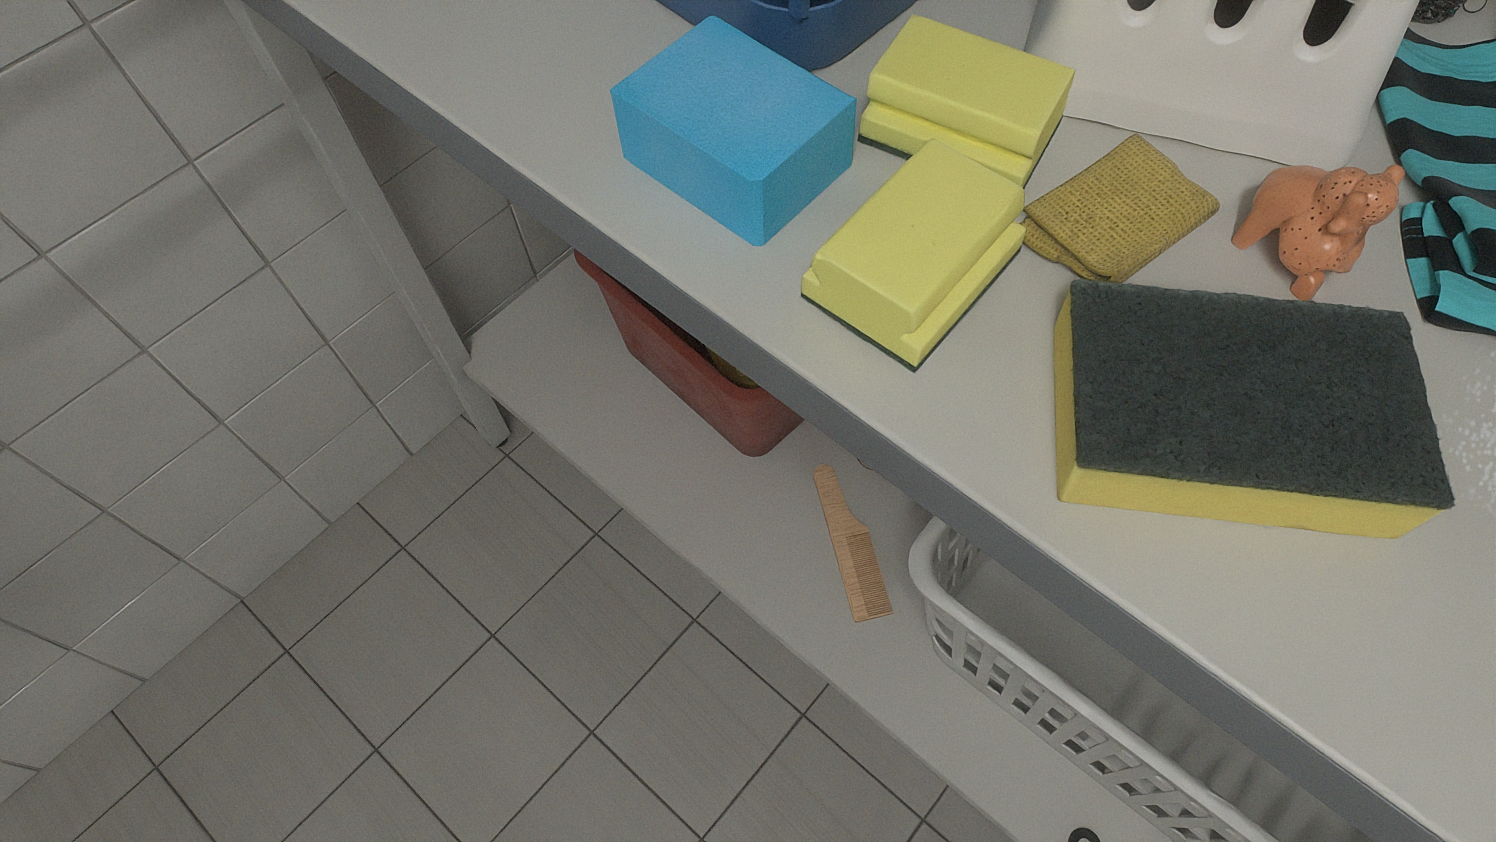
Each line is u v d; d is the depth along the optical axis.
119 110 0.818
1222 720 0.385
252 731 1.225
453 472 1.415
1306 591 0.383
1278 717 0.359
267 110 0.925
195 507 1.147
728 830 1.166
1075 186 0.479
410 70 0.538
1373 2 0.431
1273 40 0.458
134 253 0.902
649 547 1.355
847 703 1.245
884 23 0.550
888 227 0.426
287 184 0.990
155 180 0.878
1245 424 0.378
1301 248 0.441
